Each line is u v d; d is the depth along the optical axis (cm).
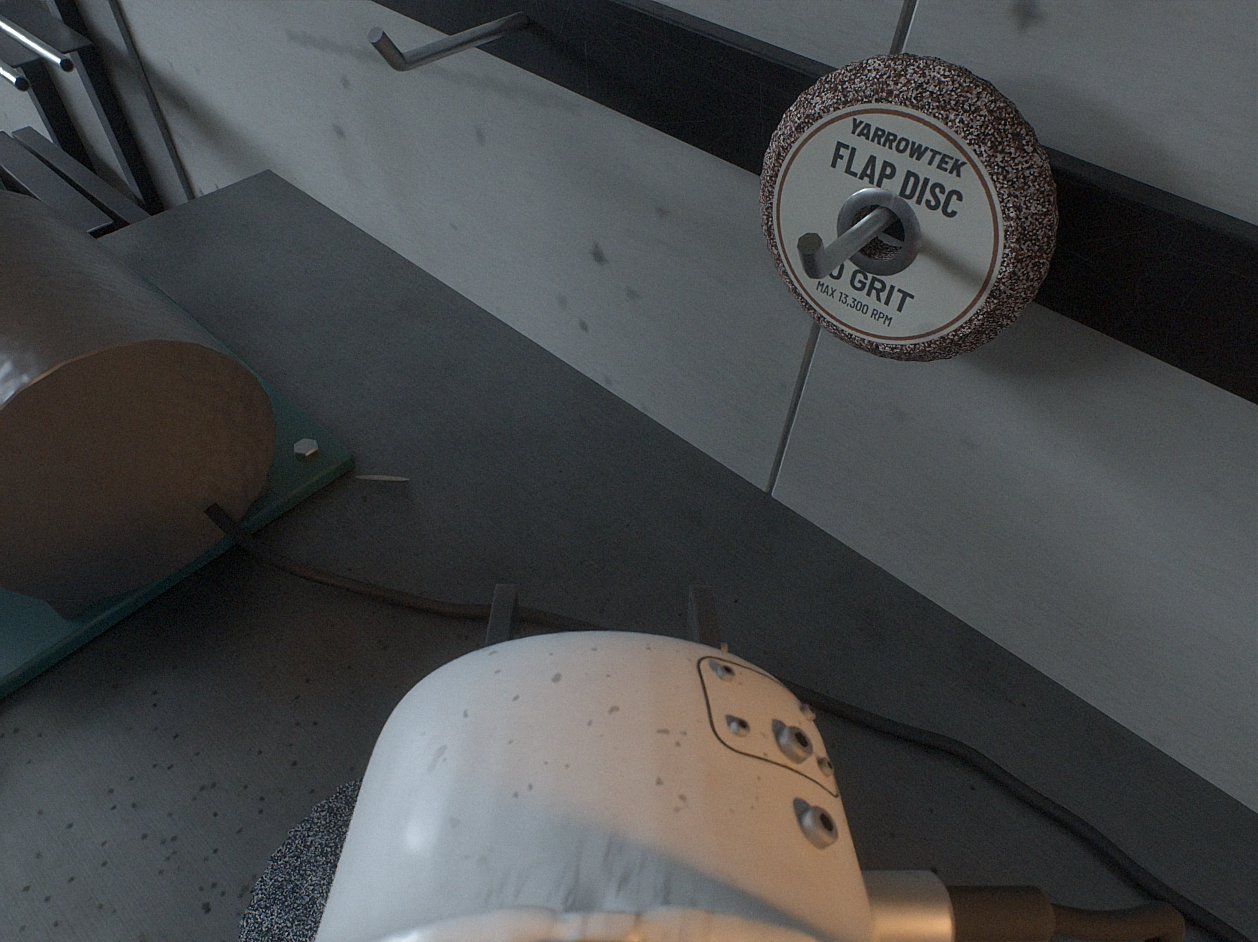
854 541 46.4
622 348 51.1
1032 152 25.1
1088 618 38.1
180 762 37.1
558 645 12.1
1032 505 36.7
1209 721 36.7
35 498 32.3
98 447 33.2
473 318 59.2
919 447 39.3
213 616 42.2
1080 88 26.2
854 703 40.5
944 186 26.8
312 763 37.4
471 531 46.5
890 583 45.4
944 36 28.1
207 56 67.5
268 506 45.6
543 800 9.8
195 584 43.4
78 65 82.8
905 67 26.2
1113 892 35.2
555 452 50.9
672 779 10.1
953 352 30.7
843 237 27.4
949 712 40.4
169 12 67.7
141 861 34.3
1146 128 25.6
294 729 38.4
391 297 60.4
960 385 35.7
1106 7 24.5
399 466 49.5
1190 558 32.8
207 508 39.4
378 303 59.9
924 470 39.9
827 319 33.2
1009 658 42.6
